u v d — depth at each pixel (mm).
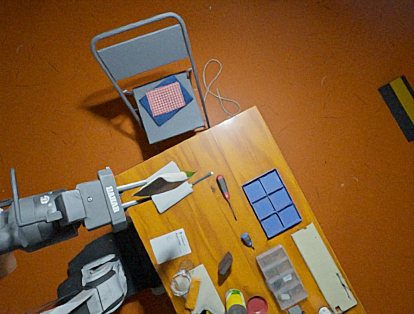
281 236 859
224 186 846
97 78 1691
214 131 890
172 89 1188
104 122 1665
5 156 1646
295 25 1723
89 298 891
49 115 1669
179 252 854
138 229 861
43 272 1583
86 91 1683
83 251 1428
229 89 1684
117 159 1644
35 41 1712
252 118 894
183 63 1699
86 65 1698
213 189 873
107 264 1051
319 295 842
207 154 883
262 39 1714
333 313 828
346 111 1672
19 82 1688
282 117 1668
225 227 862
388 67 1697
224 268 776
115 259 1302
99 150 1649
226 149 884
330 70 1696
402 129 1655
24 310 1564
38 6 1733
